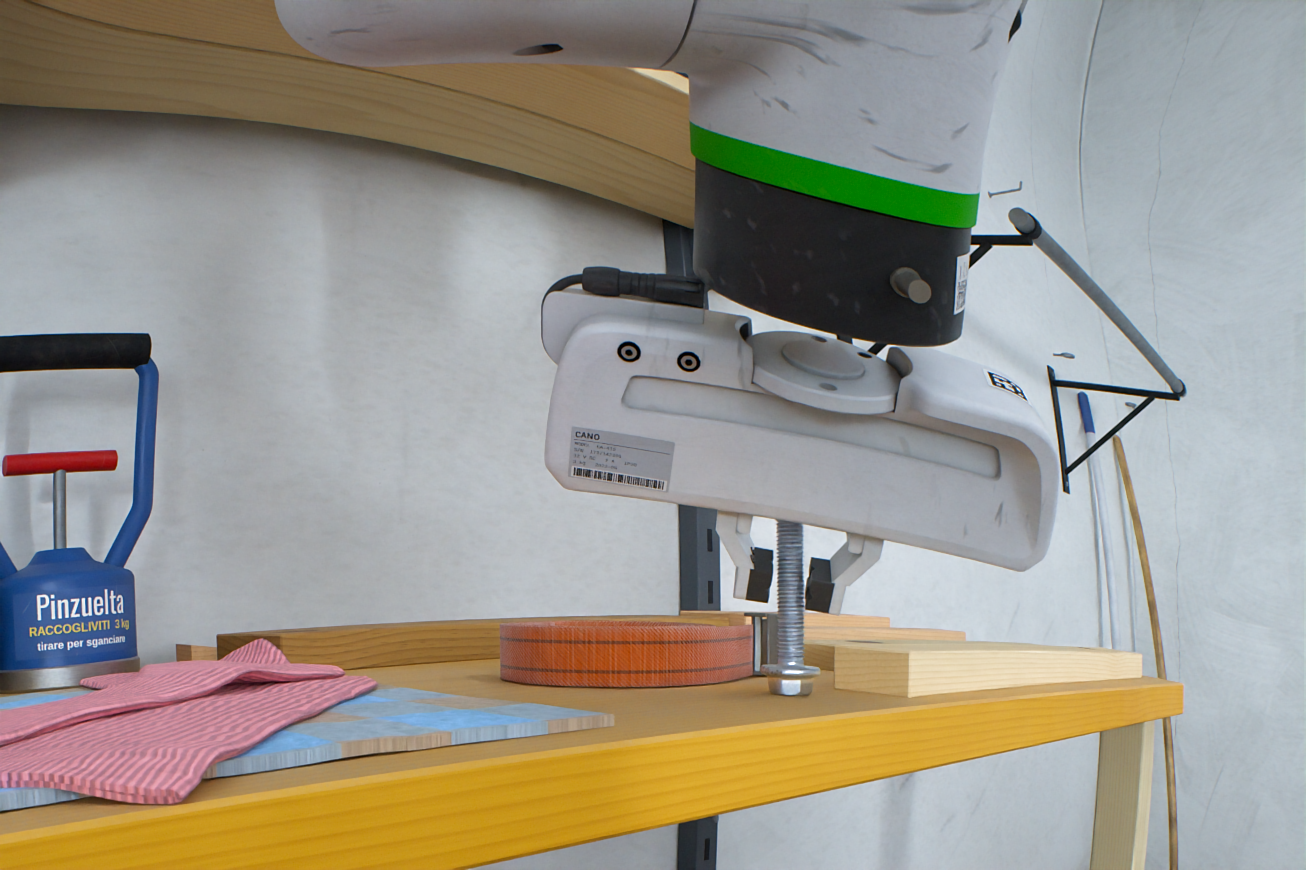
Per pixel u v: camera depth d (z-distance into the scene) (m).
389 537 0.795
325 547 0.763
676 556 0.990
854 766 0.375
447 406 0.802
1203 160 1.521
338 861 0.247
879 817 1.305
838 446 0.351
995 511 0.349
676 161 0.702
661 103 0.578
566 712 0.334
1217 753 1.860
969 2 0.194
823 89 0.217
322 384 0.732
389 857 0.256
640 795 0.306
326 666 0.437
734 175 0.266
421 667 0.590
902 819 1.347
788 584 0.418
